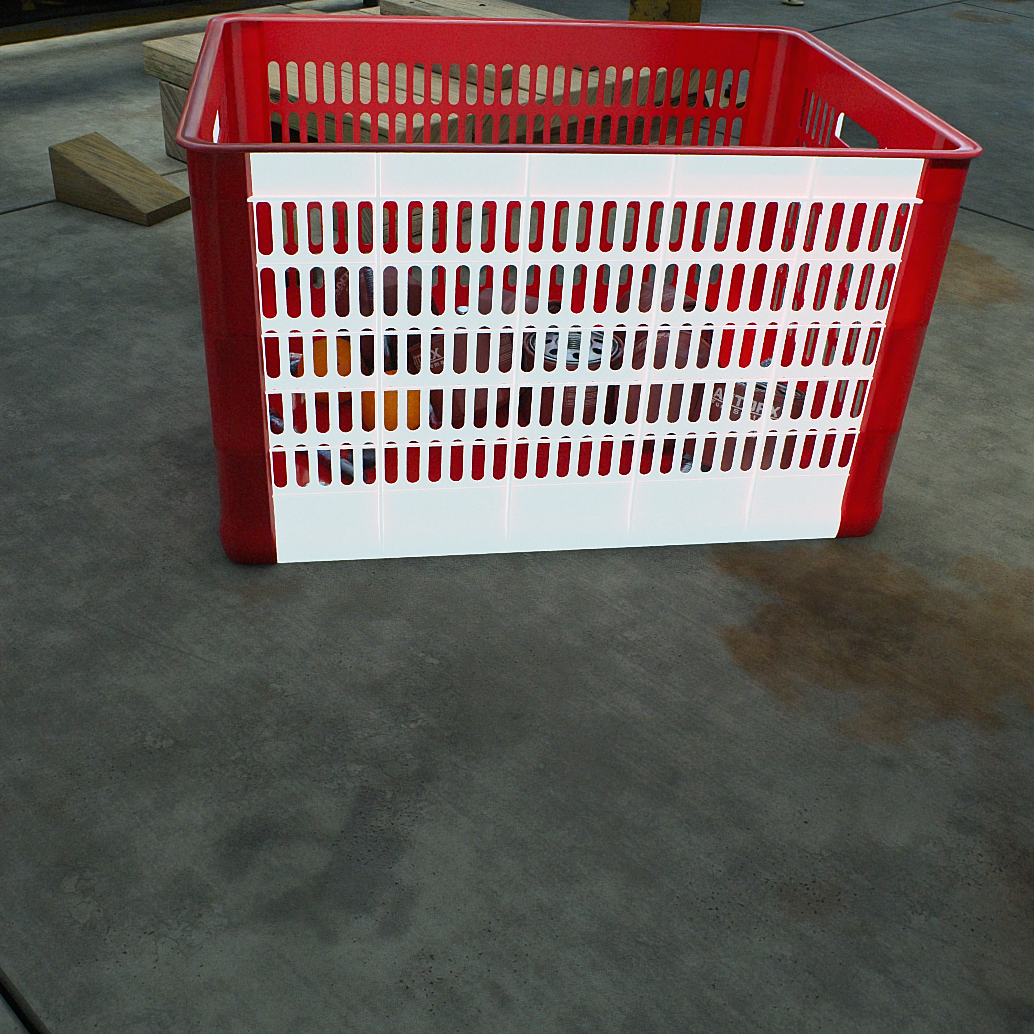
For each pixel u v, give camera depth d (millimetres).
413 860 768
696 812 814
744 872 773
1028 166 2113
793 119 1259
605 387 977
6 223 1631
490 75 1673
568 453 1171
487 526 1034
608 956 715
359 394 947
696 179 887
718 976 707
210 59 1010
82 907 723
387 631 956
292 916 727
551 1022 677
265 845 771
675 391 1128
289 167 837
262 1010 673
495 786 825
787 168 892
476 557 1045
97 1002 670
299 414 1206
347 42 1178
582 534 1050
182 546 1035
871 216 925
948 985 709
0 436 1169
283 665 916
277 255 872
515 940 722
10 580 983
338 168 843
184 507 1084
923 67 2711
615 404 1154
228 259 862
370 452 1111
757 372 990
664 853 783
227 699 881
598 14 2982
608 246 1344
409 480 1115
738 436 1023
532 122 1251
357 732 861
